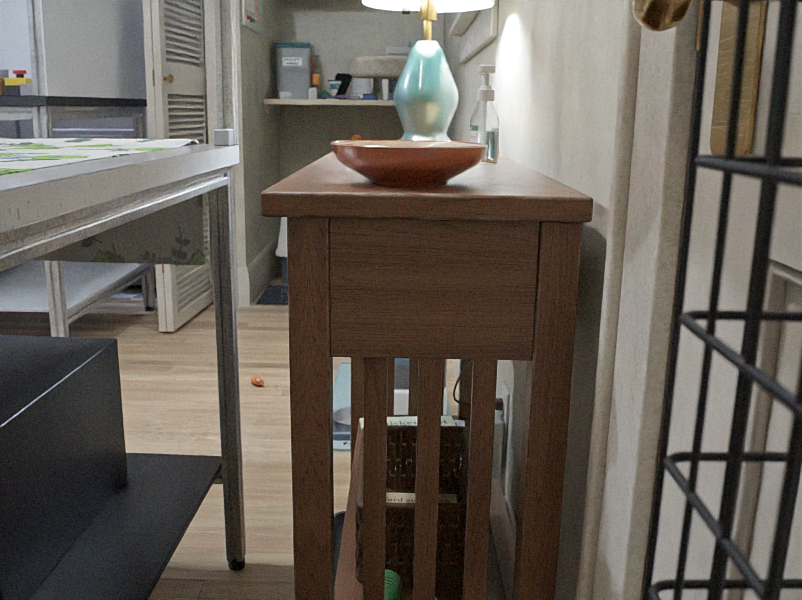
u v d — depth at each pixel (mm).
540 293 742
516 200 706
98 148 1154
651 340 566
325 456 783
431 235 735
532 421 772
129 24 2955
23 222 616
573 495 873
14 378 1115
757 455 271
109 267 3142
